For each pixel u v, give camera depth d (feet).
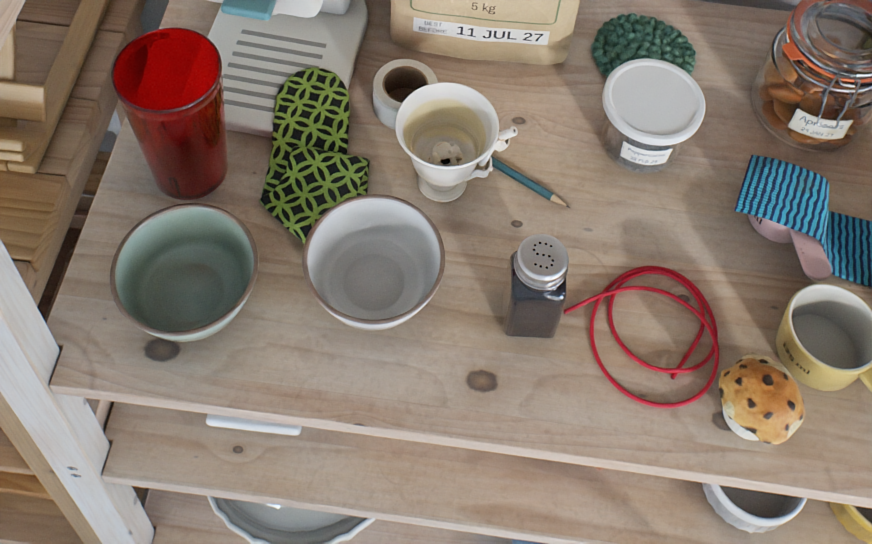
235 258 3.000
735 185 3.302
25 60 3.748
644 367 2.911
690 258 3.132
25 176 3.444
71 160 3.491
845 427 2.830
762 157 3.231
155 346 2.895
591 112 3.461
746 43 3.679
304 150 3.237
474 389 2.852
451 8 3.379
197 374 2.849
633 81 3.258
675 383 2.885
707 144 3.398
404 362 2.892
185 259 3.025
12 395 2.884
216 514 3.968
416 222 3.004
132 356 2.875
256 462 3.413
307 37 3.551
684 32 3.701
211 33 3.547
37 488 5.032
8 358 2.684
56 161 3.485
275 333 2.931
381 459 3.434
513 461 3.446
